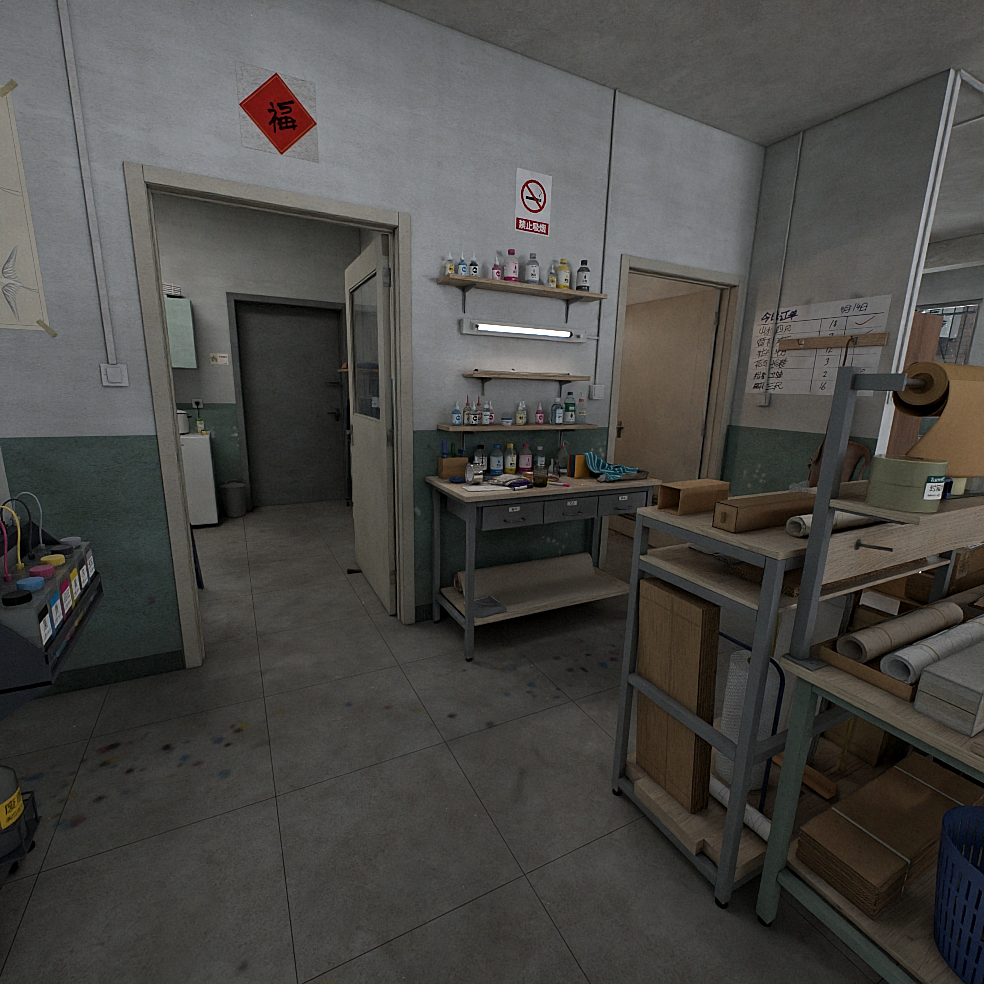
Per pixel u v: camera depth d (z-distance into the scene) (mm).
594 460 2853
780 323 3375
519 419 2784
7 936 1225
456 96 2397
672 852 1496
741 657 1600
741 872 1338
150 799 1633
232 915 1287
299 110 2119
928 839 1224
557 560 3091
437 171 2429
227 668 2381
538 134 2623
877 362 2892
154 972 1160
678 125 3011
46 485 1993
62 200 1843
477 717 2079
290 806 1621
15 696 894
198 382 4770
